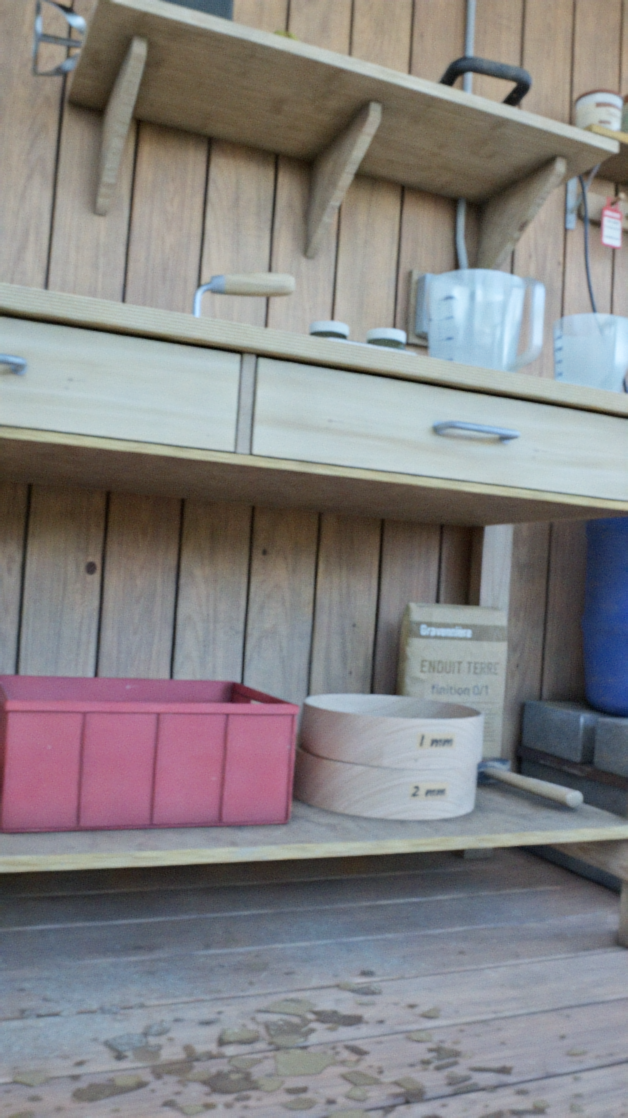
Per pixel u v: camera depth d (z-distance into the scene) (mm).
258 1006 1161
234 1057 1023
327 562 1869
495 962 1352
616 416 1425
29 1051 1006
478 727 1464
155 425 1133
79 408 1097
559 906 1624
